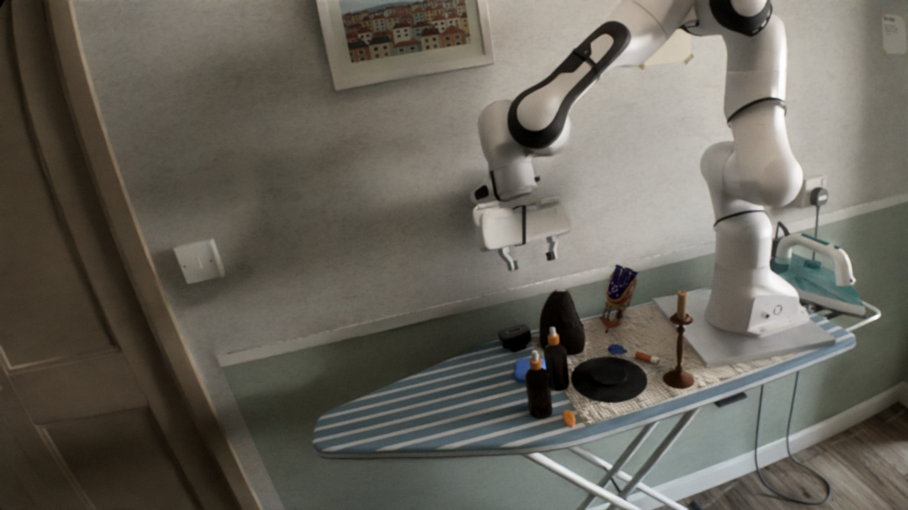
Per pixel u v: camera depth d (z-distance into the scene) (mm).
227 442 1114
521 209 846
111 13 780
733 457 1513
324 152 945
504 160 842
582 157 1050
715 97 1060
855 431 1573
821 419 1556
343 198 983
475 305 1119
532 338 1073
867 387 1562
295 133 922
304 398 1126
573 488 1403
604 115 1026
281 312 1042
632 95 1022
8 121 808
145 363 1027
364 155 962
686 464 1471
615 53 713
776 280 904
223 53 847
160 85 843
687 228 1165
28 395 995
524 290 1129
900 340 1521
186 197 922
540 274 1131
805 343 842
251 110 892
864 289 1378
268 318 1041
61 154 847
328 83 903
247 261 990
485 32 903
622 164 1074
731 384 806
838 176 1207
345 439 849
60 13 745
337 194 978
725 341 904
